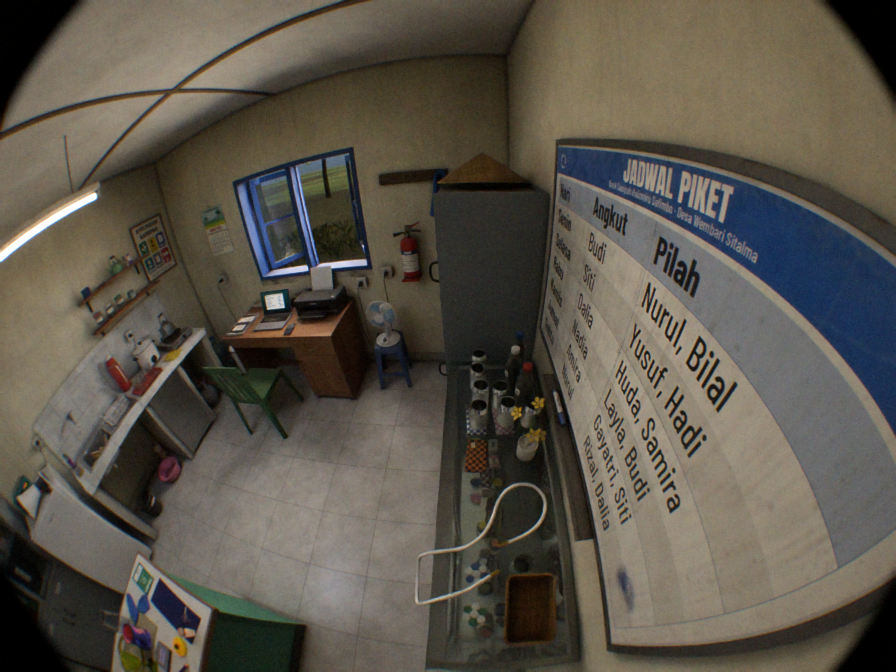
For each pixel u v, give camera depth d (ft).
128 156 3.029
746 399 0.611
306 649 2.866
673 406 1.043
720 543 0.565
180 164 5.155
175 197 5.788
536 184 3.586
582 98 1.654
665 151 0.889
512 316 4.068
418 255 7.290
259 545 4.537
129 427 3.927
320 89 4.593
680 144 0.821
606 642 1.004
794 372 0.413
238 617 1.976
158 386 5.117
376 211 6.579
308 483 5.992
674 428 1.017
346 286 7.905
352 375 8.054
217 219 6.443
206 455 6.286
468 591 1.911
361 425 7.454
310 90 4.576
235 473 5.971
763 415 0.524
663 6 0.438
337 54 3.316
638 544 1.106
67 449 2.277
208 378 8.137
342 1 1.632
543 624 1.604
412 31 2.891
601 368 1.873
